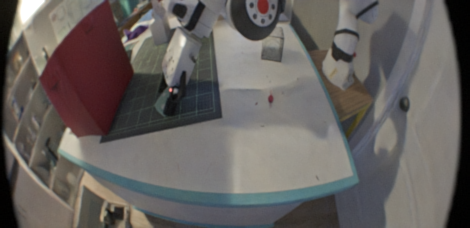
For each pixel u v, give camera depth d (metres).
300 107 0.354
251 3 0.195
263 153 0.293
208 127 0.337
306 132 0.312
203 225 0.841
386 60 0.391
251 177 0.267
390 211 0.336
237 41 0.557
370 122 0.542
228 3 0.250
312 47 1.261
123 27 1.616
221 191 0.256
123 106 0.396
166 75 0.306
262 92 0.390
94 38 0.256
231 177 0.270
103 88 0.315
